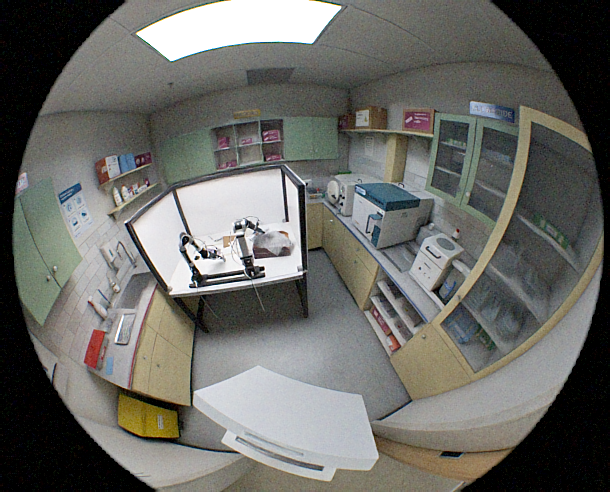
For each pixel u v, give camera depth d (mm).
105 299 638
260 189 1756
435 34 287
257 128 2056
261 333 1603
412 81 996
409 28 343
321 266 2514
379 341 1462
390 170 1579
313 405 414
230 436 335
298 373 1236
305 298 1576
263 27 488
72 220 370
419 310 847
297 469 217
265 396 410
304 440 211
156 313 911
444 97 784
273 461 250
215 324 1638
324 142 2137
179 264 1371
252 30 499
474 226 906
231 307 1871
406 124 1089
